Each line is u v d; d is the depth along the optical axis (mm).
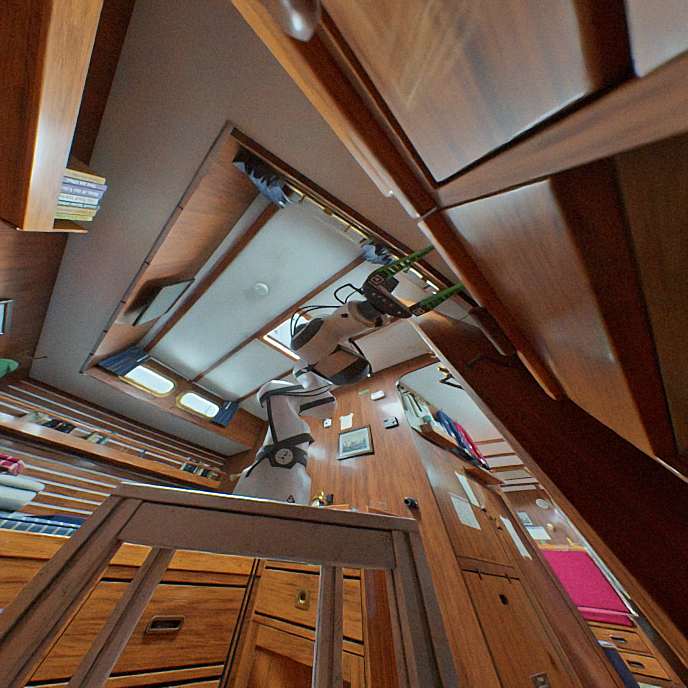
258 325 1630
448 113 79
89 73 508
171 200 722
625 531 233
